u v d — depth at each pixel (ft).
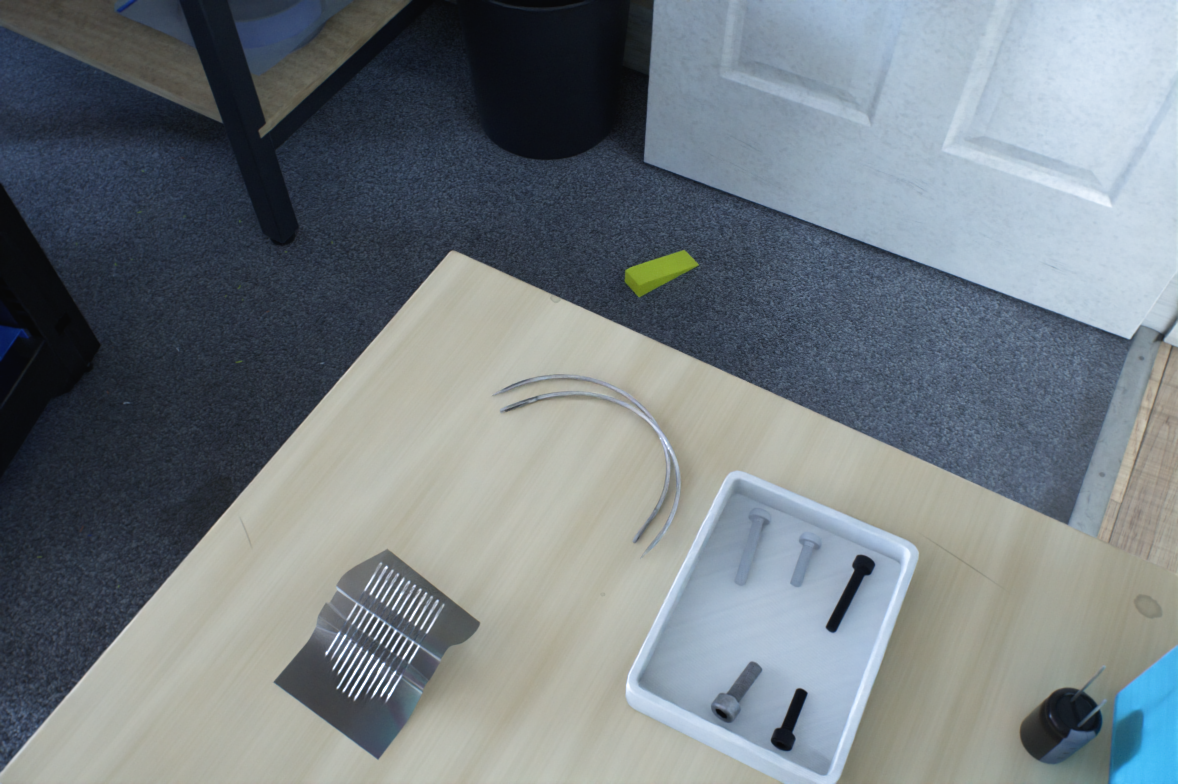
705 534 1.189
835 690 1.125
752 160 5.163
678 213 5.364
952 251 4.989
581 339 1.403
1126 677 1.143
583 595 1.196
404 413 1.335
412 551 1.226
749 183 5.286
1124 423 4.634
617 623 1.177
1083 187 4.421
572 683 1.138
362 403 1.344
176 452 4.553
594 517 1.252
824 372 4.803
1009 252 4.833
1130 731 1.061
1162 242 4.414
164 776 1.082
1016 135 4.375
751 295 5.059
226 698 1.128
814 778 1.038
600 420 1.330
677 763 1.091
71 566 4.248
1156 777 0.971
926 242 5.024
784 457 1.300
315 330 4.932
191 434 4.605
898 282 5.108
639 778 1.082
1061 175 4.431
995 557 1.224
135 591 4.187
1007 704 1.126
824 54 4.527
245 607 1.187
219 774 1.083
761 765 1.069
